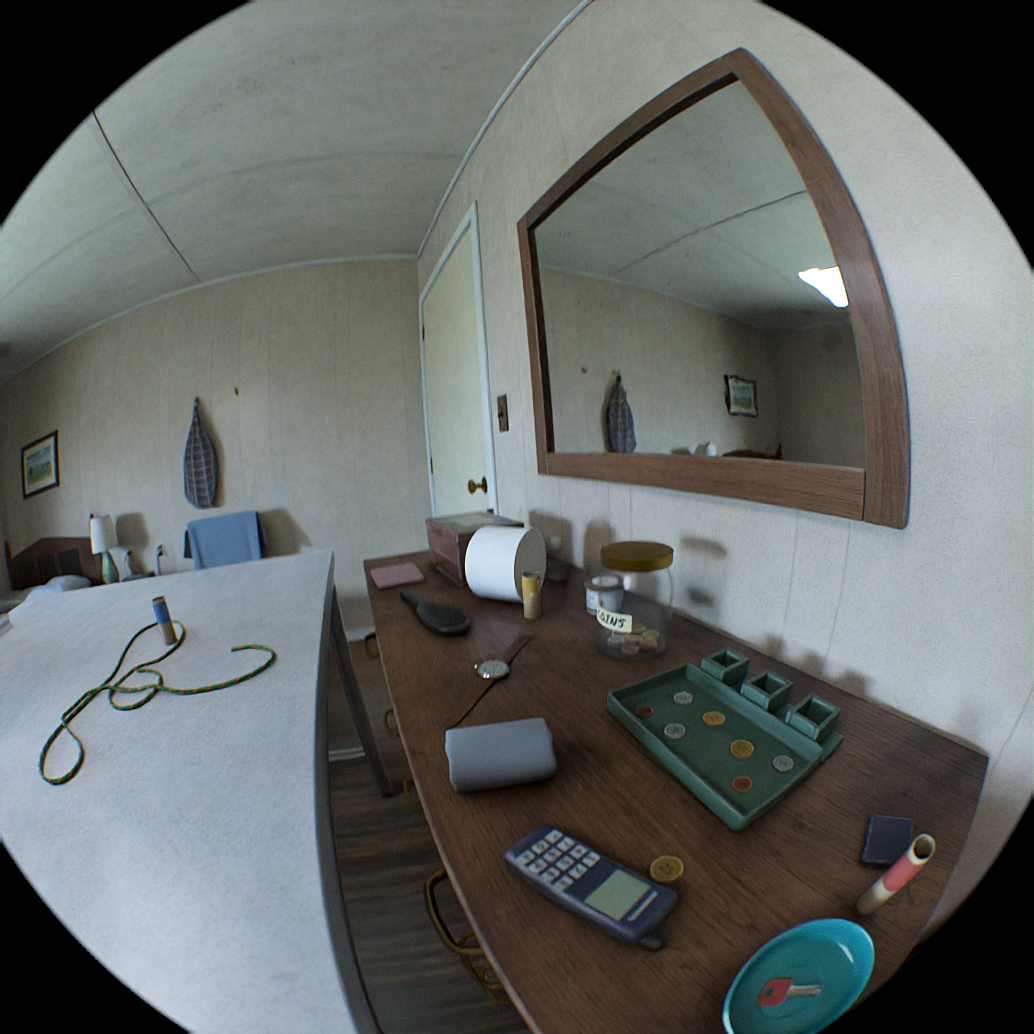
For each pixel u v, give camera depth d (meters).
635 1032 0.055
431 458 2.308
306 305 1.917
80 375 1.283
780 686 0.330
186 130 0.368
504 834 0.244
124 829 0.113
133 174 0.391
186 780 0.196
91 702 0.242
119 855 0.087
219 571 0.836
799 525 0.396
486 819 0.261
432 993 0.394
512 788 0.296
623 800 0.266
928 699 0.202
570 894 0.168
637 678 0.449
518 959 0.130
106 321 1.282
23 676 0.206
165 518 1.796
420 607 0.685
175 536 1.842
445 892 0.745
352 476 2.234
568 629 0.604
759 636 0.470
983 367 0.110
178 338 1.613
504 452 1.261
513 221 0.920
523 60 0.516
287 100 0.493
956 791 0.088
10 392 0.850
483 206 1.088
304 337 1.961
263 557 2.099
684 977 0.090
